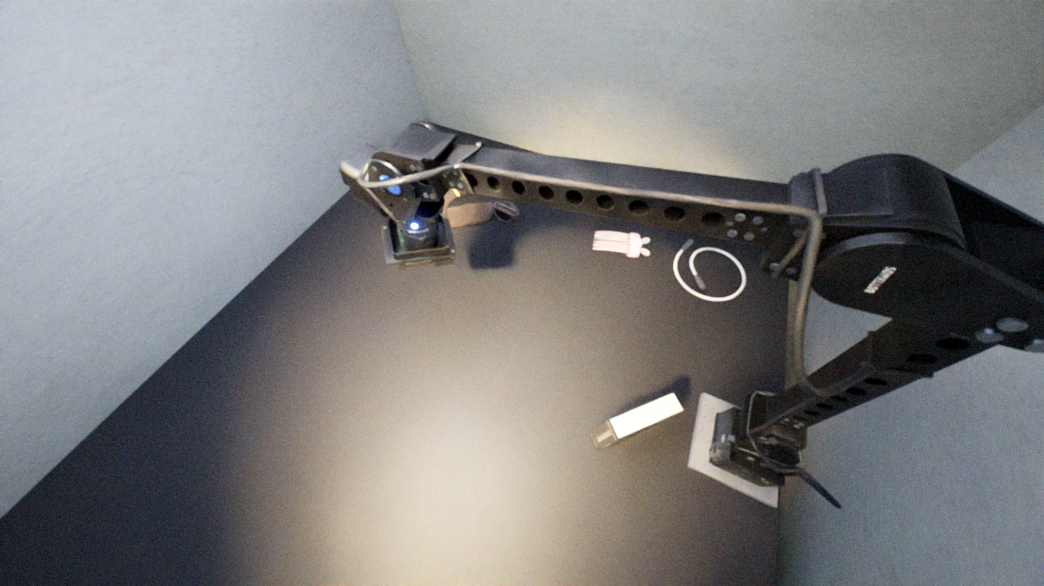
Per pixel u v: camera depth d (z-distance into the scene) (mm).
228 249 852
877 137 798
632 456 610
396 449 622
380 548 543
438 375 698
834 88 762
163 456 621
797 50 738
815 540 786
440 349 729
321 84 925
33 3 483
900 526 622
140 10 580
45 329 607
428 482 593
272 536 553
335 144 1032
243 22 718
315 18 850
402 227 437
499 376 694
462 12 980
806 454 912
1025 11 571
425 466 606
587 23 868
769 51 760
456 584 517
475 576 522
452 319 768
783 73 780
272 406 668
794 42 730
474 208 949
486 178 308
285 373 705
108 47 561
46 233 570
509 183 300
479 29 998
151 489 592
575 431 634
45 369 624
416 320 768
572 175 272
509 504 573
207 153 742
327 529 557
